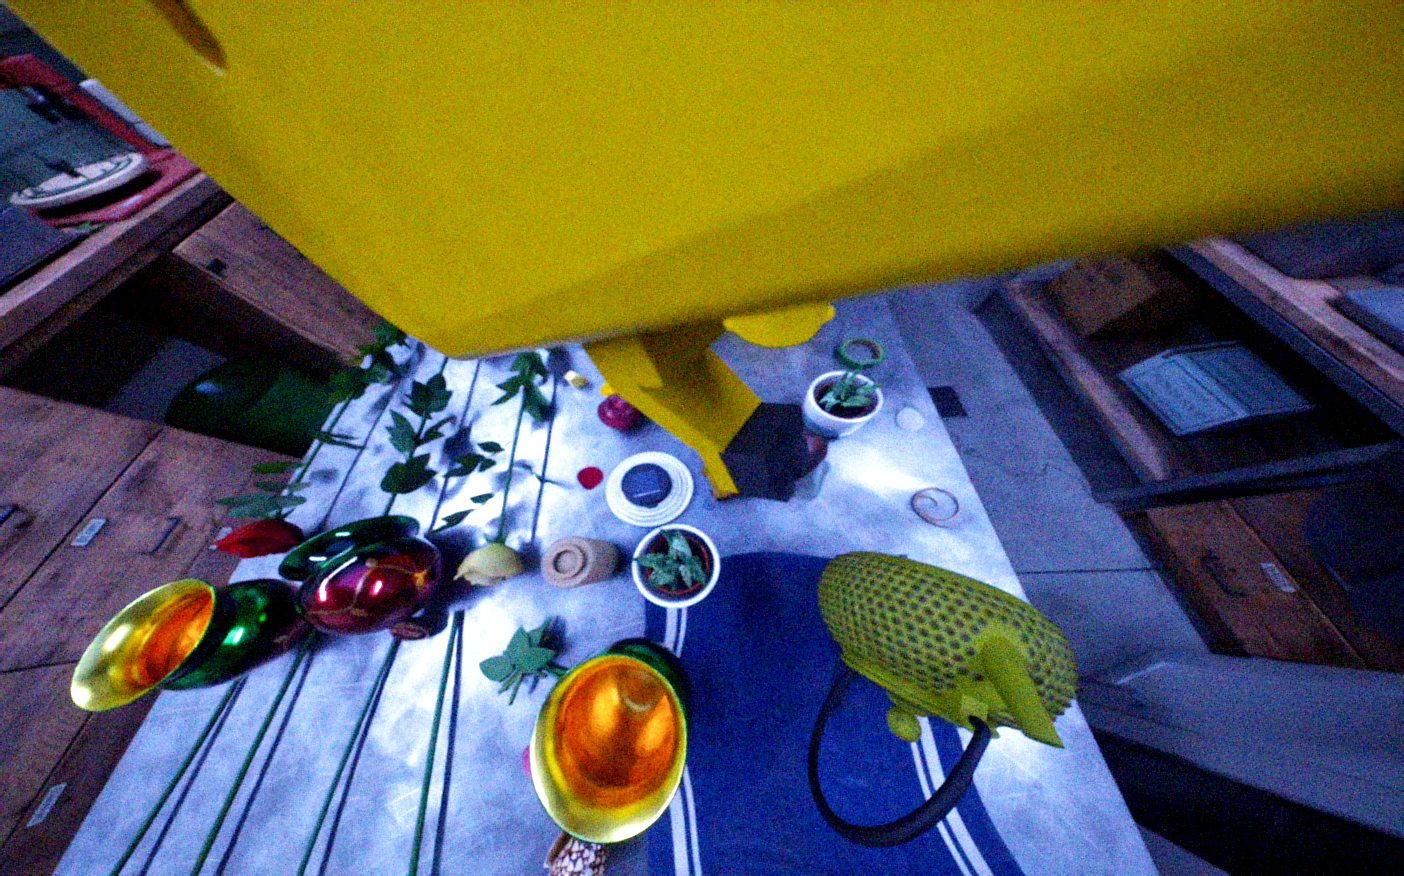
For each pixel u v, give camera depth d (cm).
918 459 38.2
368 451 45.3
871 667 21.1
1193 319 122.2
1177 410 102.7
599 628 32.3
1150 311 111.2
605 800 20.0
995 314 161.5
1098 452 123.4
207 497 100.4
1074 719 26.3
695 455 40.8
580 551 27.7
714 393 5.9
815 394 41.1
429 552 32.5
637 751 25.7
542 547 36.7
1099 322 119.7
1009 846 23.3
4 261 76.9
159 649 28.7
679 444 41.8
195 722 31.1
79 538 79.3
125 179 95.7
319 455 45.7
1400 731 49.6
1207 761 55.3
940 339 156.6
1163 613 97.8
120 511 85.3
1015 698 14.9
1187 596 98.8
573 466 41.5
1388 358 64.3
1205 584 91.7
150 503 90.0
